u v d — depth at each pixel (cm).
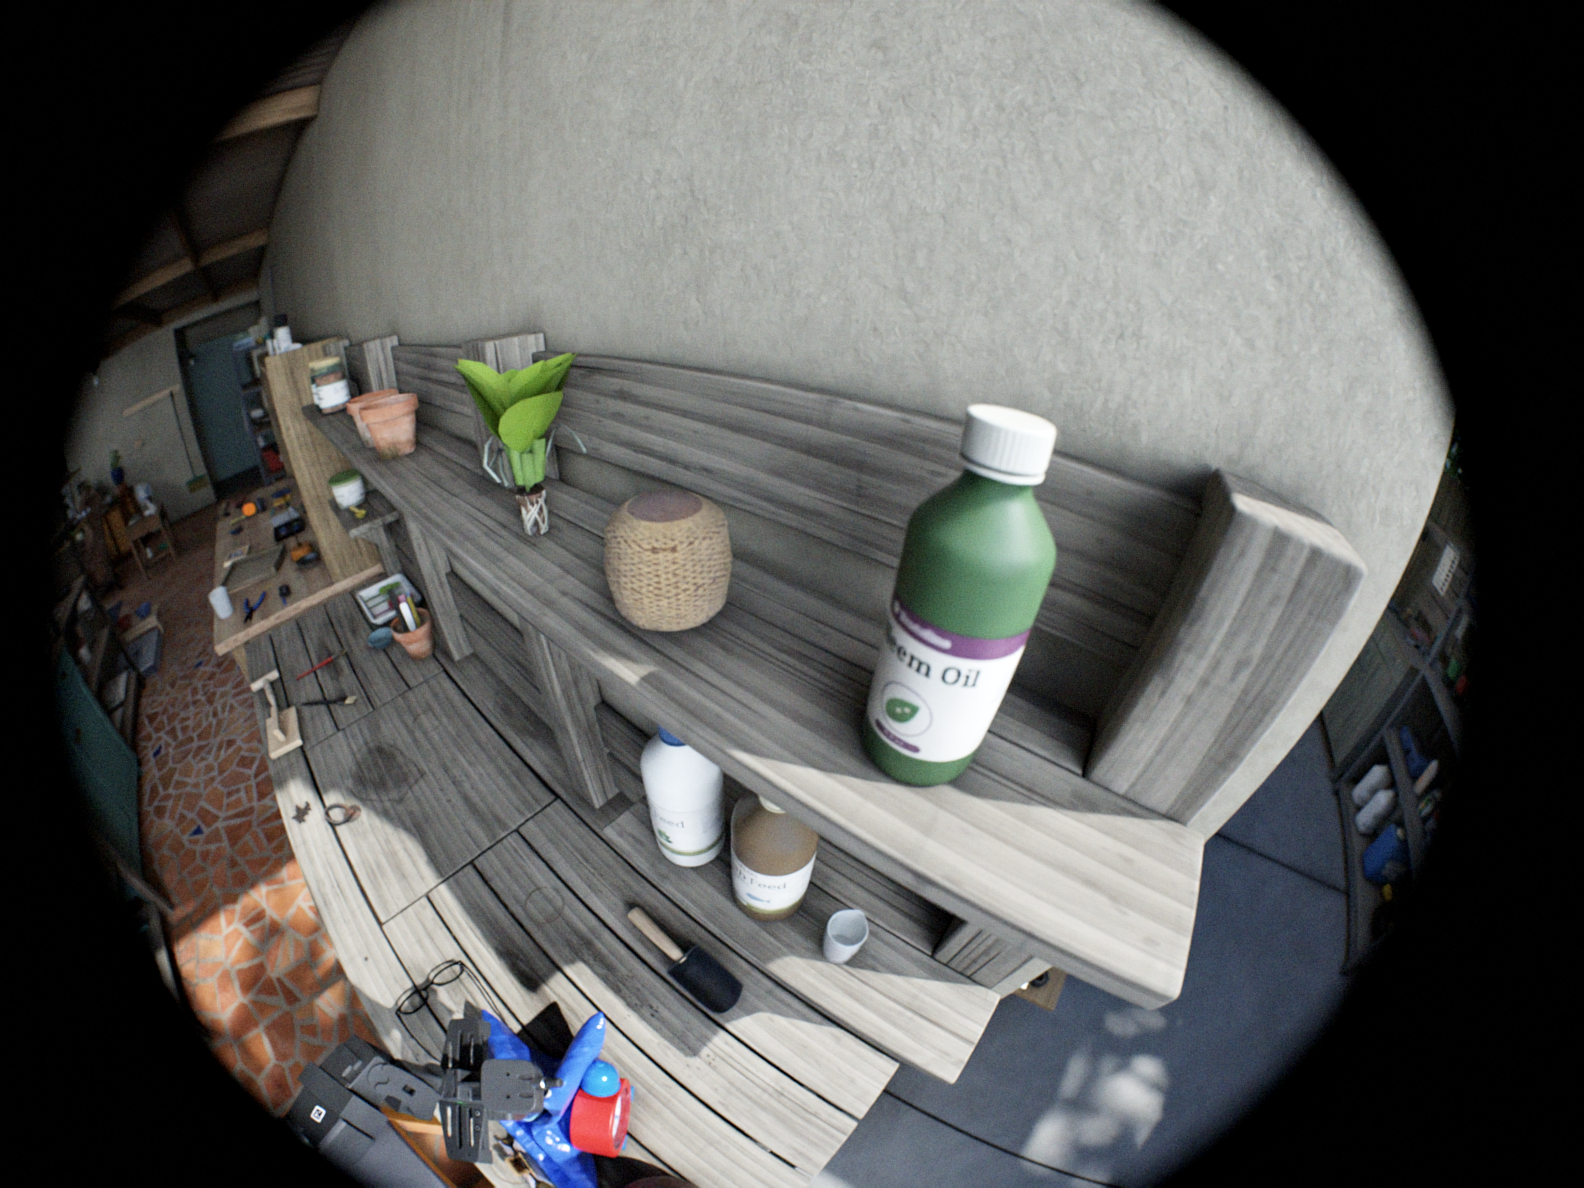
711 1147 42.5
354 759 88.4
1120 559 22.9
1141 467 22.1
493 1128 39.9
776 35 20.9
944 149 20.4
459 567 103.3
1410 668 125.3
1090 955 15.7
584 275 41.0
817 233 27.2
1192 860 18.5
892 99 20.2
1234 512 14.8
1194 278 16.3
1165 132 13.3
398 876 69.6
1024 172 18.7
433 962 58.7
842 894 46.4
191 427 372.4
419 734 96.7
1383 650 153.7
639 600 29.7
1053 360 22.8
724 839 50.5
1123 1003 112.6
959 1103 95.9
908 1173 79.6
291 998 94.0
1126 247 17.7
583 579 37.5
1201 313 16.9
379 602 133.9
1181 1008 105.1
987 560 16.5
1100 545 23.4
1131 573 22.8
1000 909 18.0
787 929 43.2
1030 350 23.3
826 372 31.5
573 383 45.2
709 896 45.8
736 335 34.4
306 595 132.8
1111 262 18.5
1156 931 15.9
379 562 150.2
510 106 36.2
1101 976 15.5
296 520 176.6
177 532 365.5
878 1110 96.7
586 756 79.8
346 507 118.0
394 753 91.5
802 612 35.1
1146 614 23.0
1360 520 14.7
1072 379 22.6
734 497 38.6
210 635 235.6
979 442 16.1
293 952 107.9
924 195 22.4
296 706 97.4
